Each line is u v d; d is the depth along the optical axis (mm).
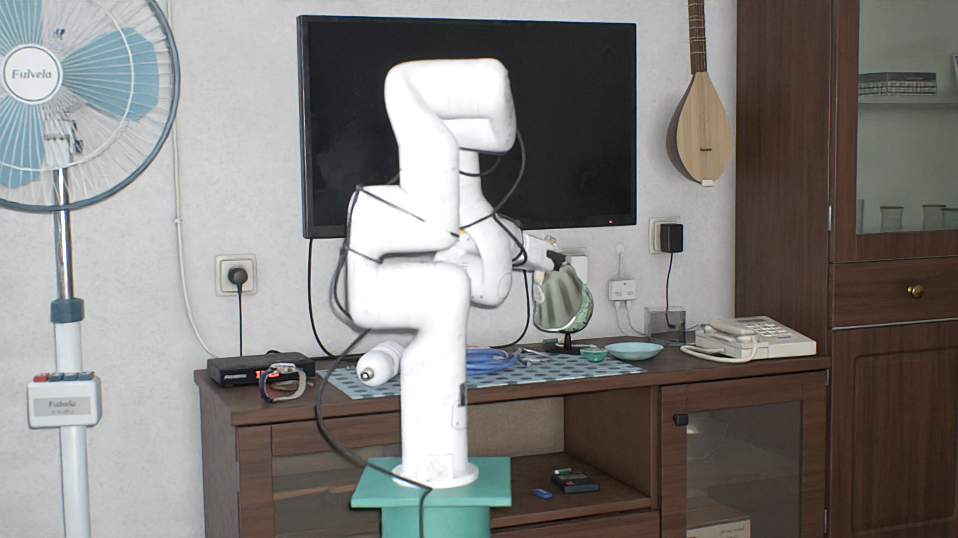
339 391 2148
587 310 2454
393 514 1709
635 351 2481
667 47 2727
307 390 2161
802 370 2400
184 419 2411
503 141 1809
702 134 2650
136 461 2384
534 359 2392
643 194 2739
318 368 2375
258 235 2431
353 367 2344
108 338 2344
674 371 2295
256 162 2417
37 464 2318
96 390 1996
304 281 2474
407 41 2395
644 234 2749
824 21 2469
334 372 2315
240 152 2404
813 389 2413
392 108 1696
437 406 1700
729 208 2824
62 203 1933
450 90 1712
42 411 1982
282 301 2461
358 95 2369
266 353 2397
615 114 2575
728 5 2774
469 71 1712
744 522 2563
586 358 2425
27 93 1840
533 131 2510
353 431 2073
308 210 2354
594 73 2548
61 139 1996
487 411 2610
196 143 2371
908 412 2588
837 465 2532
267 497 2029
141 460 2388
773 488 2585
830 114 2471
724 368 2333
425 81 1717
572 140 2544
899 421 2581
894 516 2600
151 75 1921
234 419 1997
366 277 1680
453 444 1714
